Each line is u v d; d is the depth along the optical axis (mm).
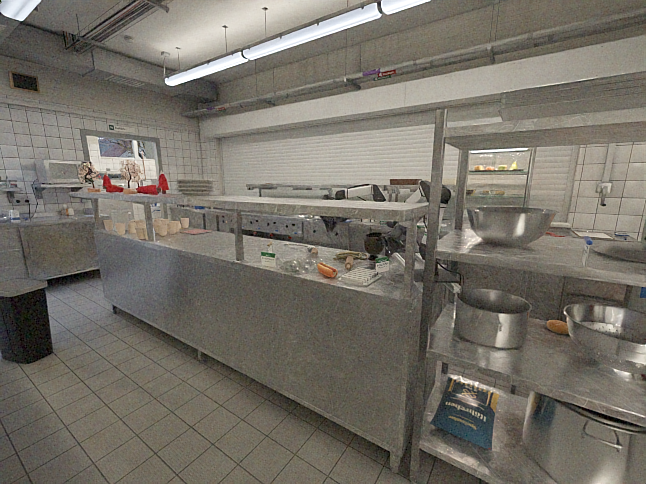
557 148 2936
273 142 4985
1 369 2213
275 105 4655
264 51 3073
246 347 1852
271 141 5007
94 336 2676
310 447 1555
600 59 2439
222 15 3138
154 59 4268
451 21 3181
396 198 3747
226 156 5710
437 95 3161
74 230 3967
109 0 2883
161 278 2326
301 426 1688
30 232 3594
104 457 1505
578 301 2628
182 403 1866
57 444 1581
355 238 3434
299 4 2944
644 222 2621
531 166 2507
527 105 998
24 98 3853
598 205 2770
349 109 3755
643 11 2195
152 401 1884
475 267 2782
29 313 2243
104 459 1494
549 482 1127
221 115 5460
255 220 4332
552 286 2456
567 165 2915
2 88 3688
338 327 1413
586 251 893
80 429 1675
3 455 1521
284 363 1675
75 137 4322
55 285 3991
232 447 1557
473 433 1287
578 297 2600
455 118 3395
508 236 1123
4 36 2936
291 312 1575
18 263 3536
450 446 1277
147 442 1589
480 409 1392
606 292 2513
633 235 2674
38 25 3348
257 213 4609
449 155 3495
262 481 1381
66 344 2547
